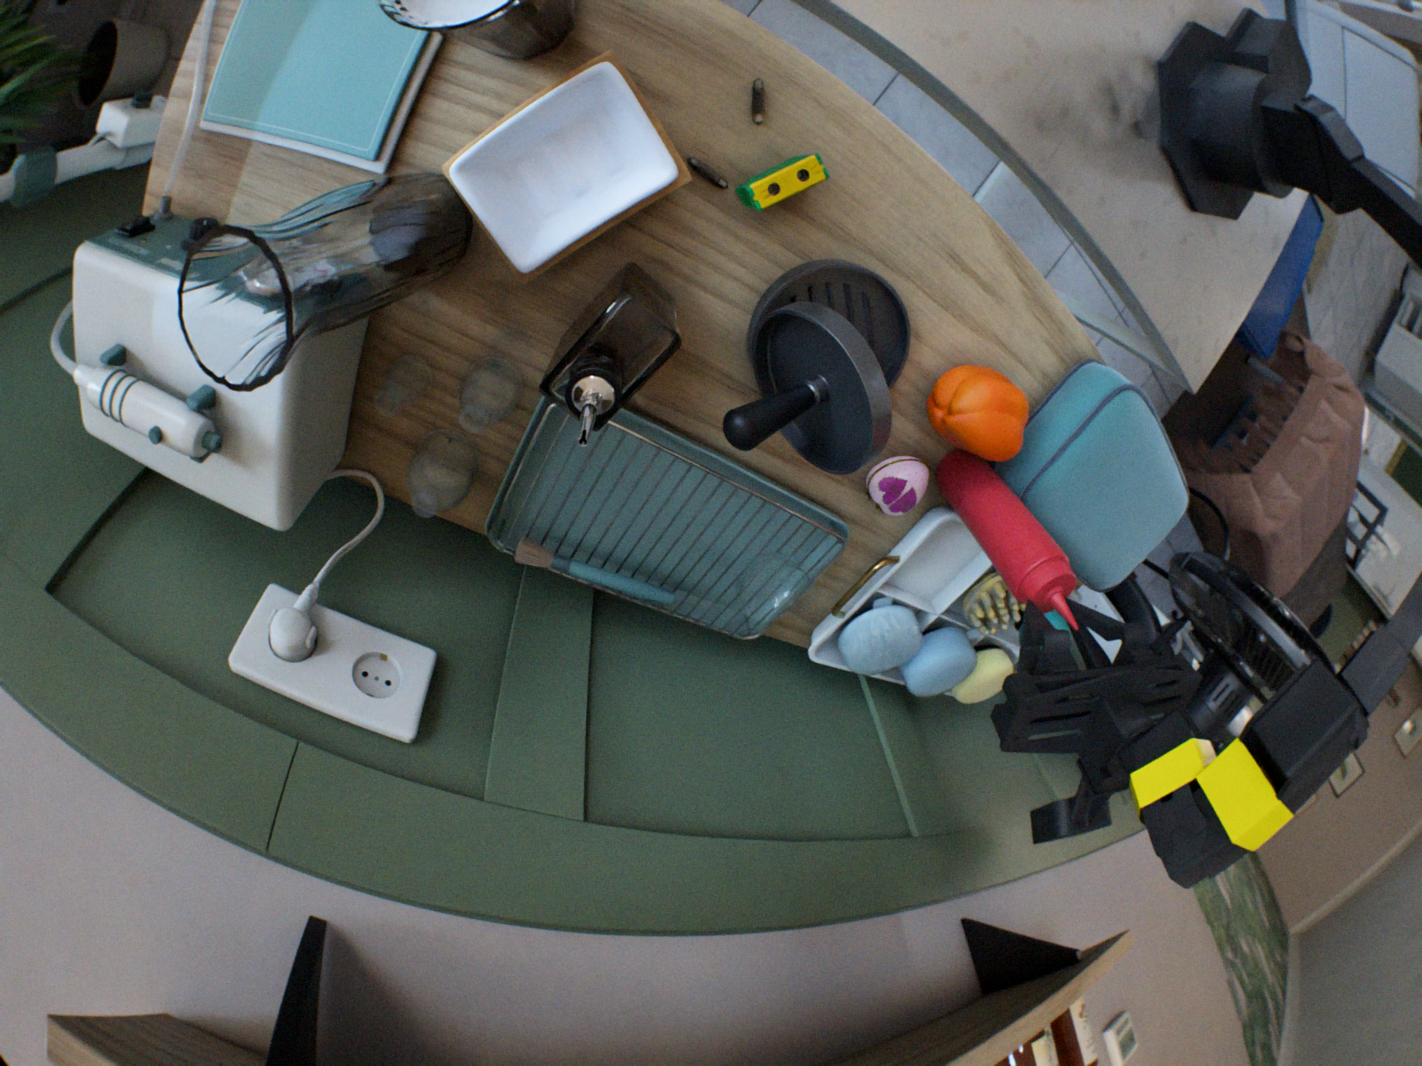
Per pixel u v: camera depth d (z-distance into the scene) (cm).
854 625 54.9
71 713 12.0
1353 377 145.2
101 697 14.6
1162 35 20.2
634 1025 23.1
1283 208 29.0
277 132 19.7
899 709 67.8
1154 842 15.0
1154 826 15.5
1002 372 41.1
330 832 21.8
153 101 17.6
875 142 28.8
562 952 25.4
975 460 43.8
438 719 33.5
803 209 31.6
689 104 26.3
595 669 46.4
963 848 52.0
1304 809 167.5
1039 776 77.6
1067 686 23.5
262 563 31.4
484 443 39.4
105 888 8.1
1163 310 37.9
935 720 72.6
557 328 34.7
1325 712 9.9
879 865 44.2
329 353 25.7
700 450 40.1
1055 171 29.9
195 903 12.6
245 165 21.0
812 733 56.2
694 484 44.3
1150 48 21.4
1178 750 16.8
